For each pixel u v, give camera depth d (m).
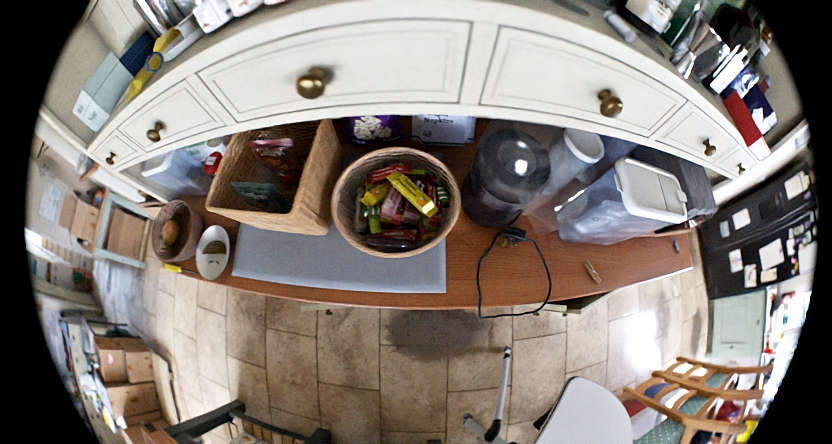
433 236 0.453
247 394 1.018
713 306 1.021
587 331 1.200
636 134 0.237
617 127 0.235
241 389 1.025
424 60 0.183
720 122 0.135
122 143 0.181
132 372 0.560
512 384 1.111
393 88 0.217
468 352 1.195
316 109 0.237
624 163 0.290
